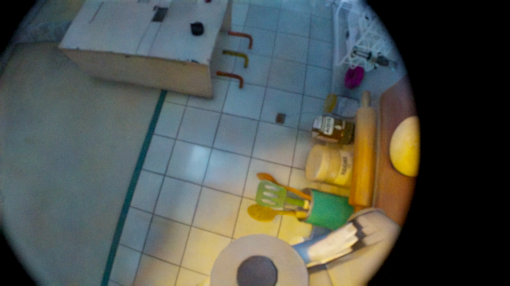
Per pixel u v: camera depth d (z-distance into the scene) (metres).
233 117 0.748
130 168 0.758
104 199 0.741
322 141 0.686
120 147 0.784
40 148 0.835
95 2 0.689
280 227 0.637
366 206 0.425
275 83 0.760
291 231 0.629
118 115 0.820
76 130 0.830
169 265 0.650
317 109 0.715
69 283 0.676
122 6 0.659
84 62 0.732
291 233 0.628
